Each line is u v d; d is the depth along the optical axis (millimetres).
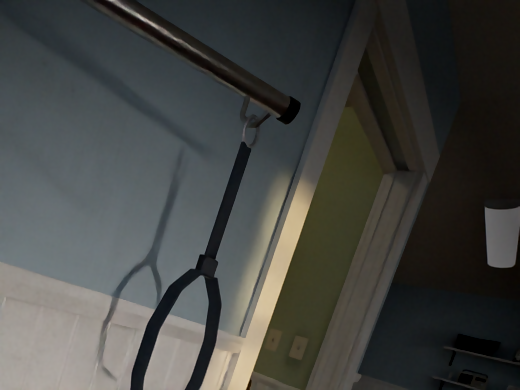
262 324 919
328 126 864
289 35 708
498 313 3903
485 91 1454
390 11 894
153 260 640
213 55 339
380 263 1477
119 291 609
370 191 1648
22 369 530
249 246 818
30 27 413
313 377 1612
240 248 798
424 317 4356
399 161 1432
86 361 604
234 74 350
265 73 693
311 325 1745
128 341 655
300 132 825
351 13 819
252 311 881
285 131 787
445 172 2054
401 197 1460
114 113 511
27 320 514
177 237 662
